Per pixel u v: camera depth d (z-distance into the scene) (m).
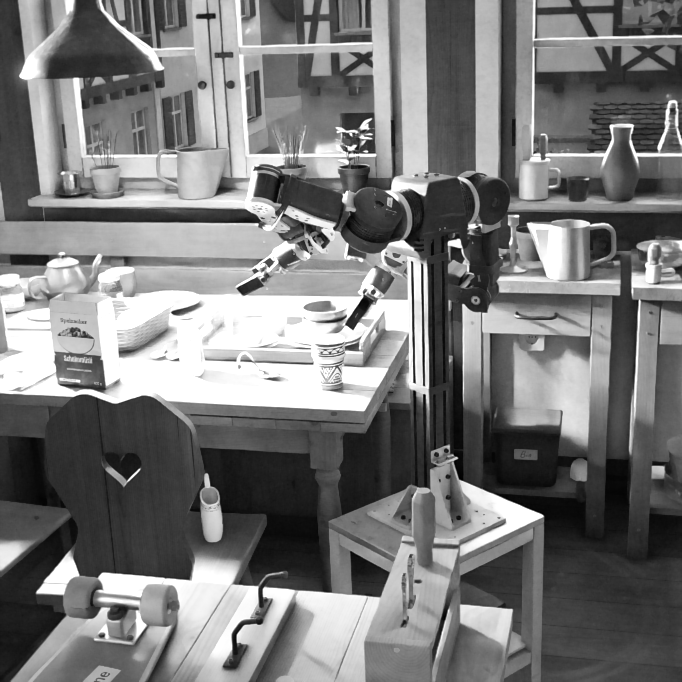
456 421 3.698
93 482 2.261
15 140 3.749
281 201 2.145
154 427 2.200
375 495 3.274
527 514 2.525
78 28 2.660
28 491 3.546
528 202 3.336
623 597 3.062
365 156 3.555
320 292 3.619
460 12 3.295
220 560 2.416
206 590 1.706
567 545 3.350
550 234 3.147
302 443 2.584
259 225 2.211
